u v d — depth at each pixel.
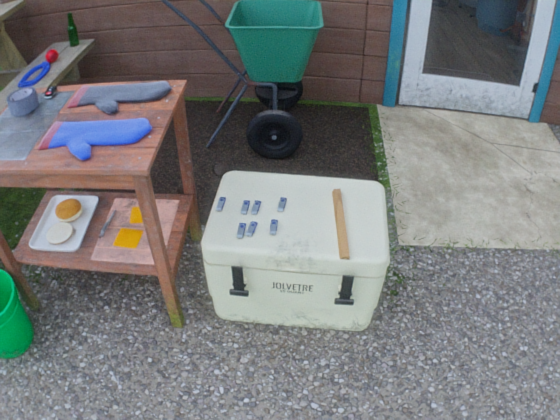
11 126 1.248
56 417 1.225
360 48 2.407
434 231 1.863
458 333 1.490
